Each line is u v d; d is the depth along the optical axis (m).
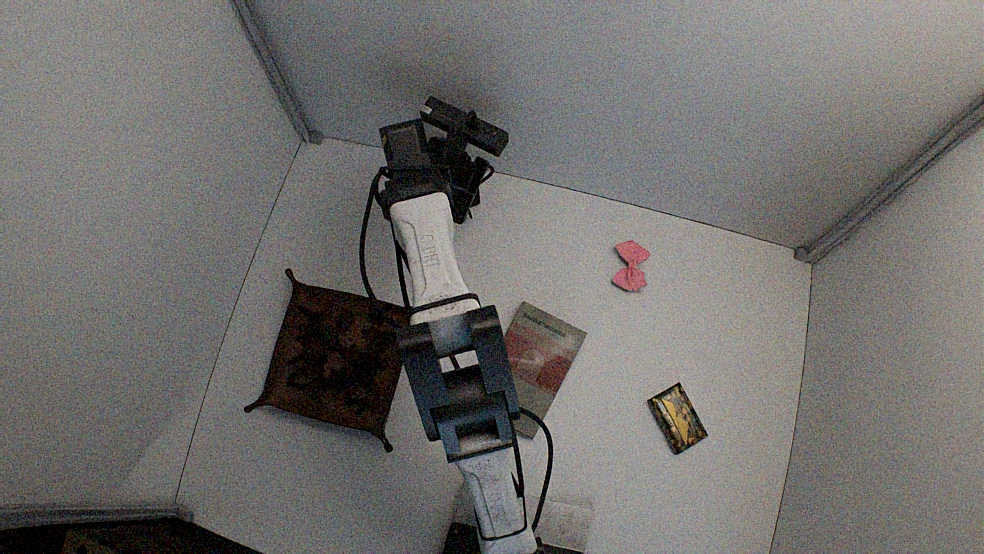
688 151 0.779
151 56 0.561
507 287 0.925
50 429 0.518
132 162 0.585
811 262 0.921
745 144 0.722
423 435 0.855
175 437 0.801
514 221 0.960
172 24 0.577
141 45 0.537
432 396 0.520
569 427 0.856
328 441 0.853
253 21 0.720
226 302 0.891
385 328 0.905
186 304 0.774
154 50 0.562
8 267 0.430
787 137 0.677
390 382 0.873
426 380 0.514
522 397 0.849
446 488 0.830
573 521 0.801
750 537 0.792
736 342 0.890
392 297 0.923
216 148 0.755
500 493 0.589
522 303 0.893
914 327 0.573
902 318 0.605
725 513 0.806
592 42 0.634
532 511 0.807
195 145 0.703
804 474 0.762
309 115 0.958
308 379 0.881
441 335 0.536
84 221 0.527
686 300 0.914
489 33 0.666
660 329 0.900
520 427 0.835
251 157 0.859
